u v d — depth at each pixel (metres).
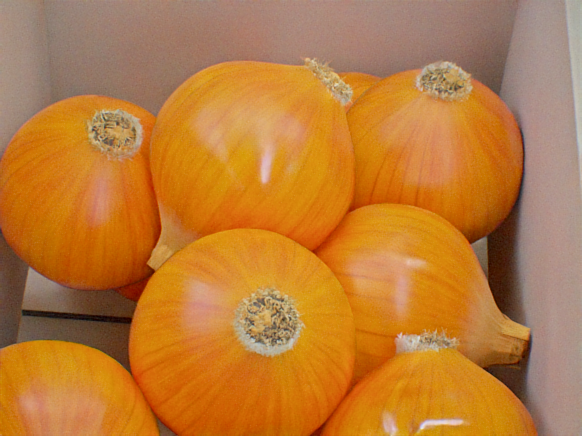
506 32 0.754
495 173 0.668
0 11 0.646
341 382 0.571
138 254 0.648
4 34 0.660
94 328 0.756
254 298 0.546
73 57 0.783
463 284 0.616
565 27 0.601
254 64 0.619
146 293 0.576
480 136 0.666
